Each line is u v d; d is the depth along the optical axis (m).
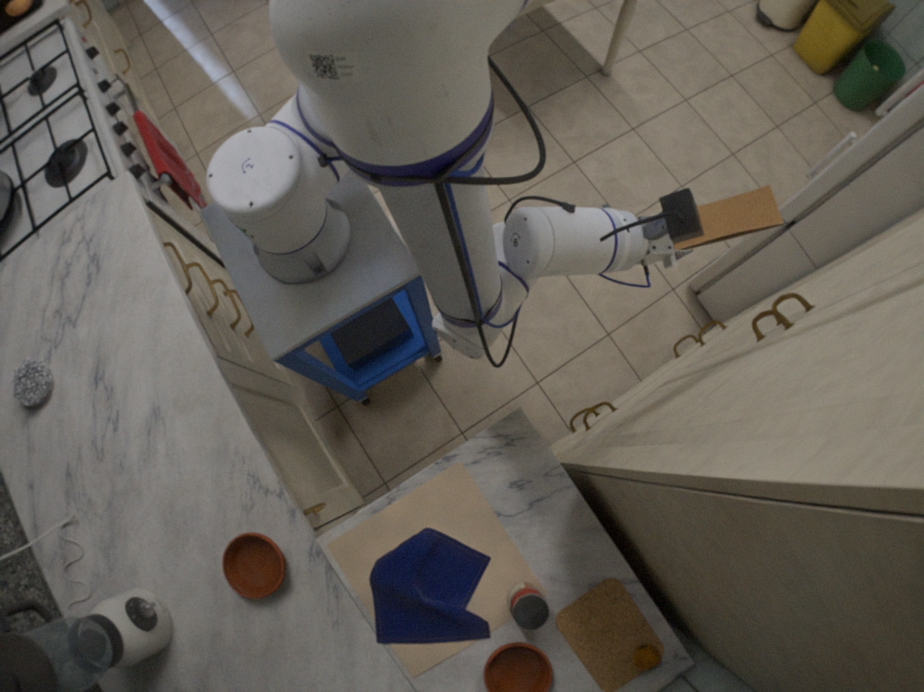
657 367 1.905
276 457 1.145
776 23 2.225
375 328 1.609
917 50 1.850
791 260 1.345
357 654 0.887
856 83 2.011
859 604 0.292
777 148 2.104
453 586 0.911
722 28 2.249
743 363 0.818
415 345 1.701
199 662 0.878
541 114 2.127
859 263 0.860
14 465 0.953
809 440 0.349
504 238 0.748
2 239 1.115
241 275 1.012
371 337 1.603
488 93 0.351
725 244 2.006
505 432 0.972
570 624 0.894
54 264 1.049
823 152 2.106
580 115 2.126
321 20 0.242
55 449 0.962
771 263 1.431
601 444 1.083
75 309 1.026
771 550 0.388
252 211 0.740
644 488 0.648
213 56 2.220
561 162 2.078
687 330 1.933
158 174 1.287
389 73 0.266
